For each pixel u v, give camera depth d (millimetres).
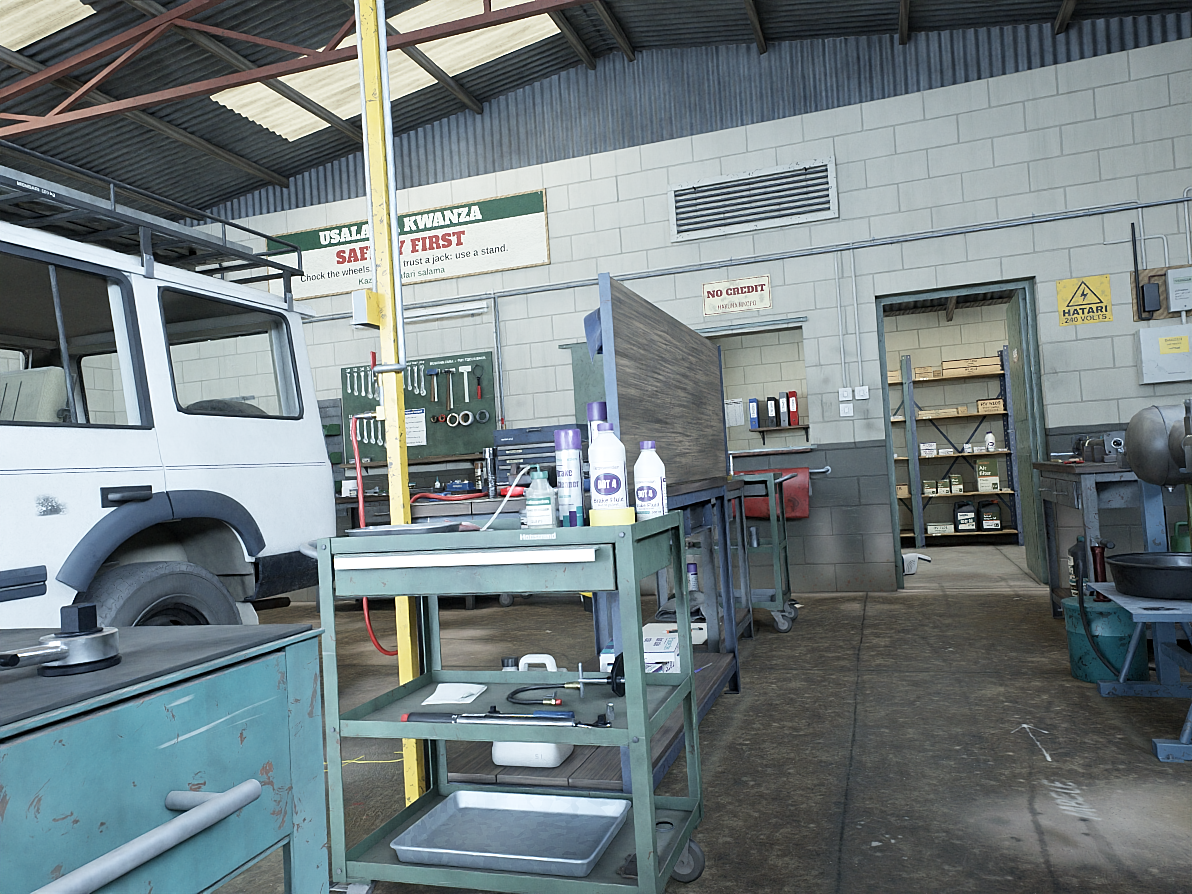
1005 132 5825
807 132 6228
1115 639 3414
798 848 2156
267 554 3574
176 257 3860
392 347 2363
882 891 1925
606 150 6820
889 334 9072
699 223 6466
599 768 2344
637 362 2462
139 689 472
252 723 554
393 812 2563
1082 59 5695
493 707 1874
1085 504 3811
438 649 2270
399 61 6332
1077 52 5792
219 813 464
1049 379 5724
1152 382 5435
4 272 3449
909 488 8992
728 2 5901
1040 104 5763
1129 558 3182
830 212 6121
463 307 6893
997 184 5836
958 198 5910
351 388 7352
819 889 1949
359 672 4511
